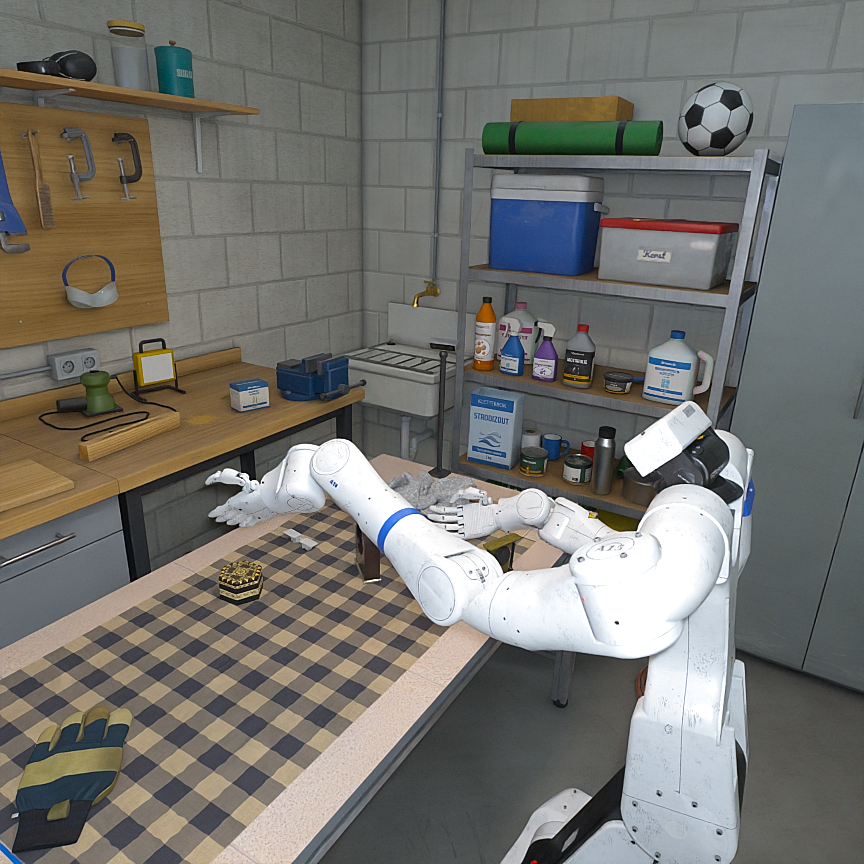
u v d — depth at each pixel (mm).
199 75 2330
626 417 2834
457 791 1877
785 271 2008
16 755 1086
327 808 1015
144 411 2099
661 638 662
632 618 659
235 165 2541
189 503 2694
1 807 996
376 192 3171
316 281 3065
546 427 3046
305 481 1064
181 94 2084
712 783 872
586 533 1335
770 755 2037
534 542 1805
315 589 1560
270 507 1119
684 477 815
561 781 1921
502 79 2709
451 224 3011
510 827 1776
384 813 1803
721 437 980
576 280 2315
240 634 1396
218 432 1963
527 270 2469
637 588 654
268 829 978
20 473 1605
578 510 1362
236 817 994
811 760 2025
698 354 2261
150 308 2311
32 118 1867
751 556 2301
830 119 1848
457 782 1905
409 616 1475
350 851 1697
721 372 2146
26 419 2010
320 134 2891
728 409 2595
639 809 940
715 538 722
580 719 2150
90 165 1986
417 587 894
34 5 1848
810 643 2279
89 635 1376
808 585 2229
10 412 1999
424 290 3183
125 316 2237
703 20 2292
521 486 2668
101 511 1659
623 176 2570
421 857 1688
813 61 2166
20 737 1121
